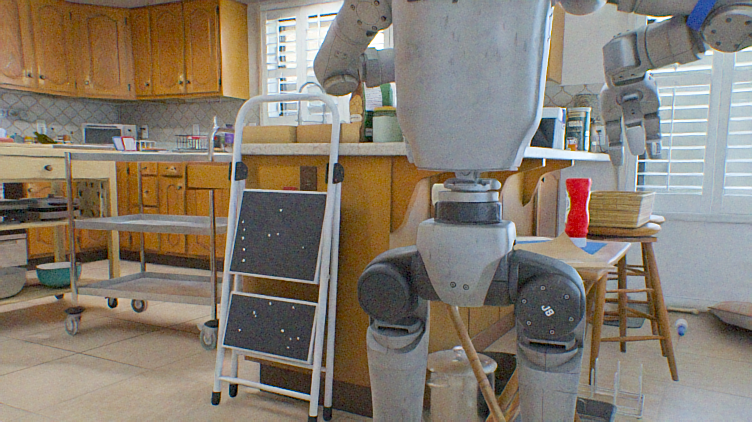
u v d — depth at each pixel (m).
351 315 1.997
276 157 2.092
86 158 2.816
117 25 5.136
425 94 0.791
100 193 3.488
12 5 4.660
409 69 0.795
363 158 1.920
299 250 1.946
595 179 3.736
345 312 2.008
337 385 2.050
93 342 2.823
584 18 3.688
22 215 3.105
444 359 1.934
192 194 4.569
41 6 4.831
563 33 3.731
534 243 1.357
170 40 4.954
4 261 4.357
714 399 2.209
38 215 3.217
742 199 3.344
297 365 2.019
